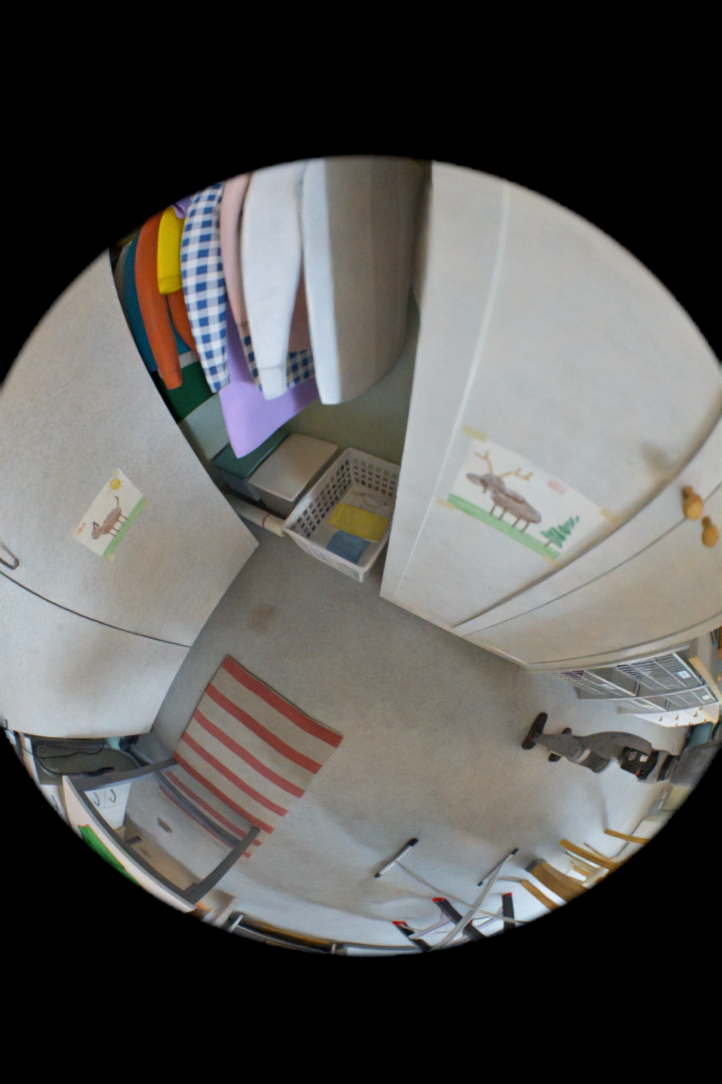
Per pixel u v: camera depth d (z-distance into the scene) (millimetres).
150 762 638
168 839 395
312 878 453
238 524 933
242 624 1072
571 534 284
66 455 218
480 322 140
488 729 864
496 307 122
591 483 208
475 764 793
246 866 438
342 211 84
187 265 104
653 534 172
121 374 252
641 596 253
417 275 342
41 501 185
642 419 108
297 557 1214
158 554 614
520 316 117
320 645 1042
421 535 512
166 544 632
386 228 152
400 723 900
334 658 1020
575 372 129
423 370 216
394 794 749
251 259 115
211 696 910
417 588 768
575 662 580
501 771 760
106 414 276
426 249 257
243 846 431
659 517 152
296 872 471
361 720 907
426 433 290
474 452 283
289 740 854
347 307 255
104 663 460
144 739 747
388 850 585
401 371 737
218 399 1042
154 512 545
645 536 184
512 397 195
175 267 115
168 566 671
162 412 420
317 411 1109
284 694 947
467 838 586
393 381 791
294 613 1100
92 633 409
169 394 573
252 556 1216
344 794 750
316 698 945
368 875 486
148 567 589
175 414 646
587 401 143
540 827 525
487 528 386
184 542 704
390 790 759
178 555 698
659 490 137
